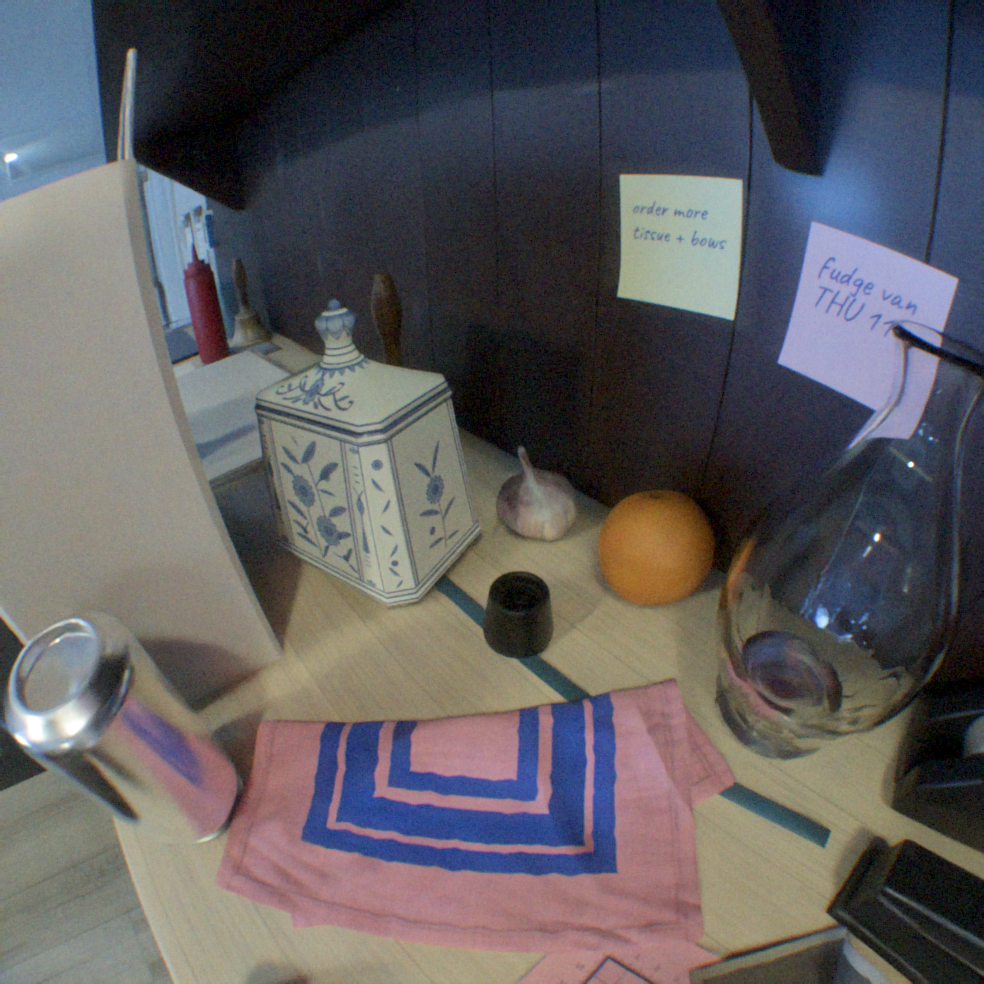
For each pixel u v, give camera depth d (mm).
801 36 102
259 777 189
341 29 319
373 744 198
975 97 80
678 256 234
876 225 144
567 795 183
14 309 105
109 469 155
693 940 119
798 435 223
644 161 219
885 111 113
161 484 173
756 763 187
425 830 173
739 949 113
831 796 161
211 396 556
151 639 195
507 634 244
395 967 120
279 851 158
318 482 256
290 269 663
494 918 139
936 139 102
